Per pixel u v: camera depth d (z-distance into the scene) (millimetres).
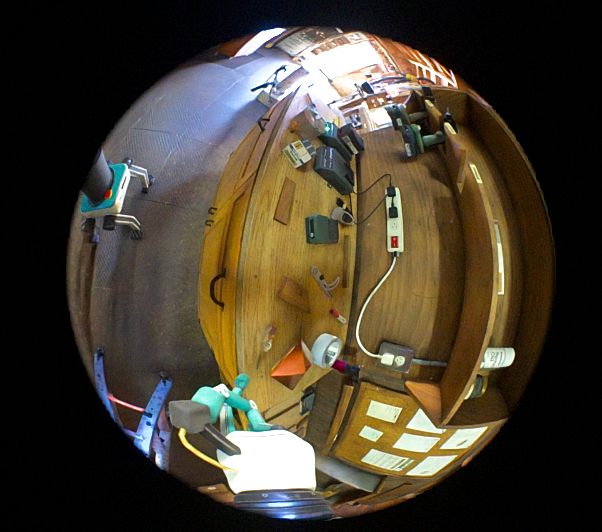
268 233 279
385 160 497
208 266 545
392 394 398
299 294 336
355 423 464
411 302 426
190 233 767
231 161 662
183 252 742
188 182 677
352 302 596
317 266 406
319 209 399
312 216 336
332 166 359
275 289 301
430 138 246
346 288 552
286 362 295
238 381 183
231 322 280
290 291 314
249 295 255
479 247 195
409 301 431
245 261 247
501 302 183
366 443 385
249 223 253
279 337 313
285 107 278
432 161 351
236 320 261
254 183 283
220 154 802
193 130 537
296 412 546
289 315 335
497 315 189
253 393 252
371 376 490
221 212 462
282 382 287
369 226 553
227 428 74
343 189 451
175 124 380
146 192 423
